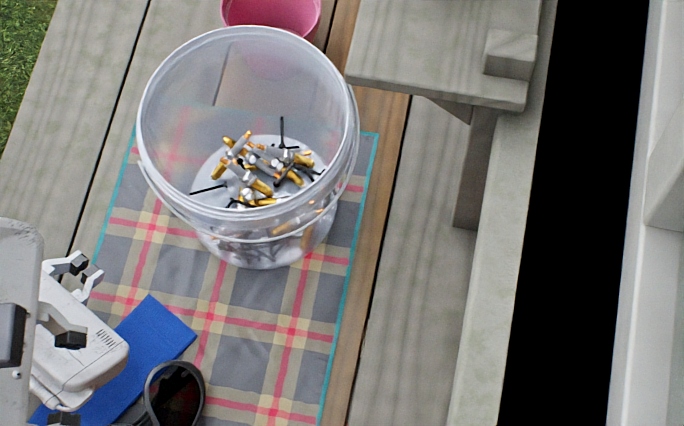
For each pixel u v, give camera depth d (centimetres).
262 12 122.0
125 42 124.5
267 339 109.9
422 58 85.0
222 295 111.9
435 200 115.8
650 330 75.6
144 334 110.0
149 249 114.1
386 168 117.5
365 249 113.7
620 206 85.9
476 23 86.2
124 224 115.3
